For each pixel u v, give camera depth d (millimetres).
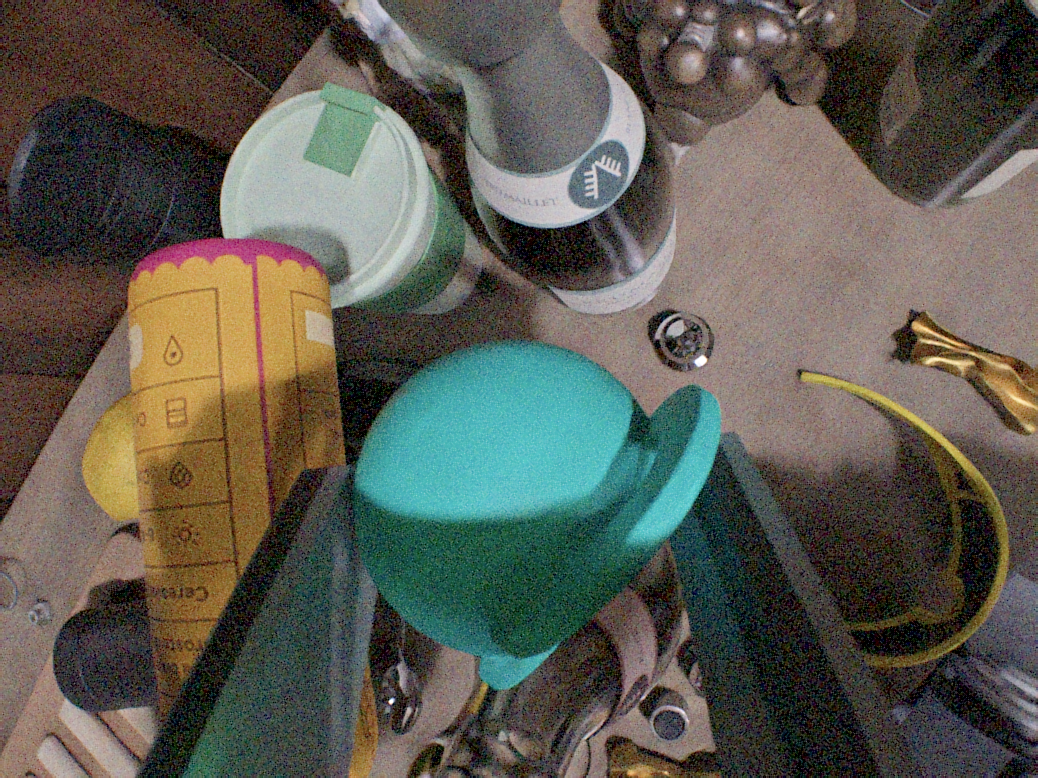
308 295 169
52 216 272
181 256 154
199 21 393
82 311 474
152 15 365
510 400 80
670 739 376
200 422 148
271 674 61
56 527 514
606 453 80
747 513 74
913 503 372
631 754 386
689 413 78
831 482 383
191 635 142
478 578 75
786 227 396
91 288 467
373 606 97
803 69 351
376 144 292
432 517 76
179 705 56
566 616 65
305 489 88
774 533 70
